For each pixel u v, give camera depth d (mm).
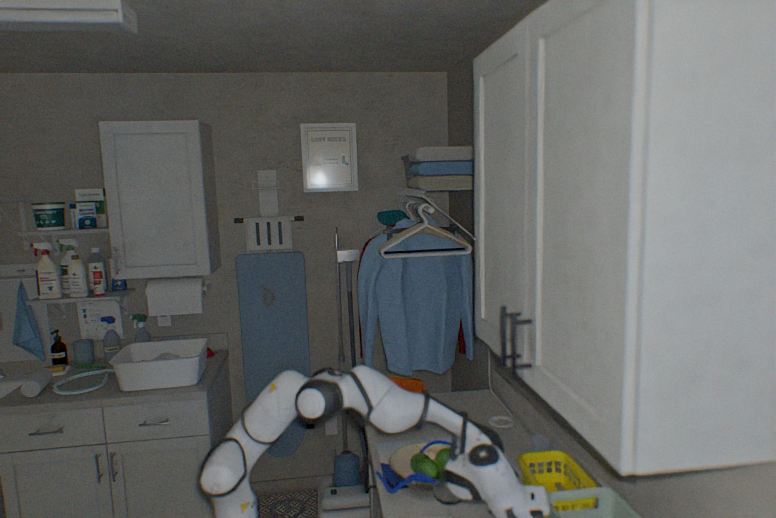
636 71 724
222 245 3017
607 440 842
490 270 1409
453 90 2924
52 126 2825
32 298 2922
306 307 3030
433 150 2323
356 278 3140
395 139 3060
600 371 869
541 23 1010
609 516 1391
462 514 1512
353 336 3014
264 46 2367
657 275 767
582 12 866
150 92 2862
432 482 1533
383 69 2929
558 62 965
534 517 1207
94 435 2464
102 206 2823
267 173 2993
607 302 822
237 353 3111
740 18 731
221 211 2992
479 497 1222
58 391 2492
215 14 1907
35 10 1715
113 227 2622
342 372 1375
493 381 2387
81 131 2846
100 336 2999
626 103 748
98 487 2498
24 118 2803
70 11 1726
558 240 999
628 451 802
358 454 3290
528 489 1249
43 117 2814
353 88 2992
